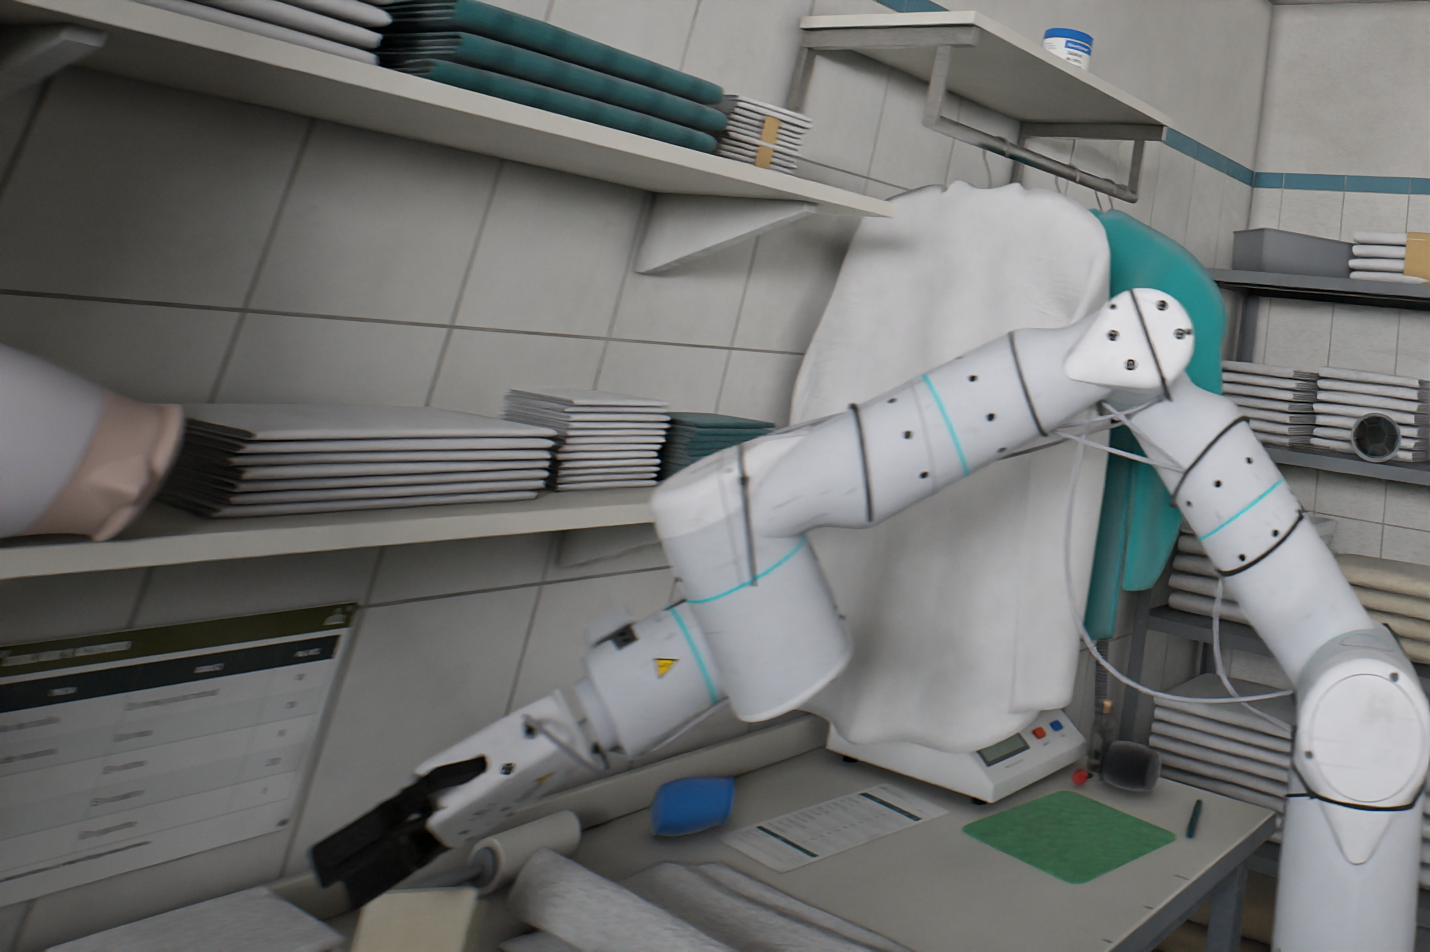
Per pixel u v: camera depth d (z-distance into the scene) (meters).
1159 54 2.818
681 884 1.237
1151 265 1.774
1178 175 2.910
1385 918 0.915
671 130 1.184
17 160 0.947
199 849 1.054
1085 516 1.497
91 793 0.985
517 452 1.069
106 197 0.999
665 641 0.941
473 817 0.850
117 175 1.005
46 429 0.712
